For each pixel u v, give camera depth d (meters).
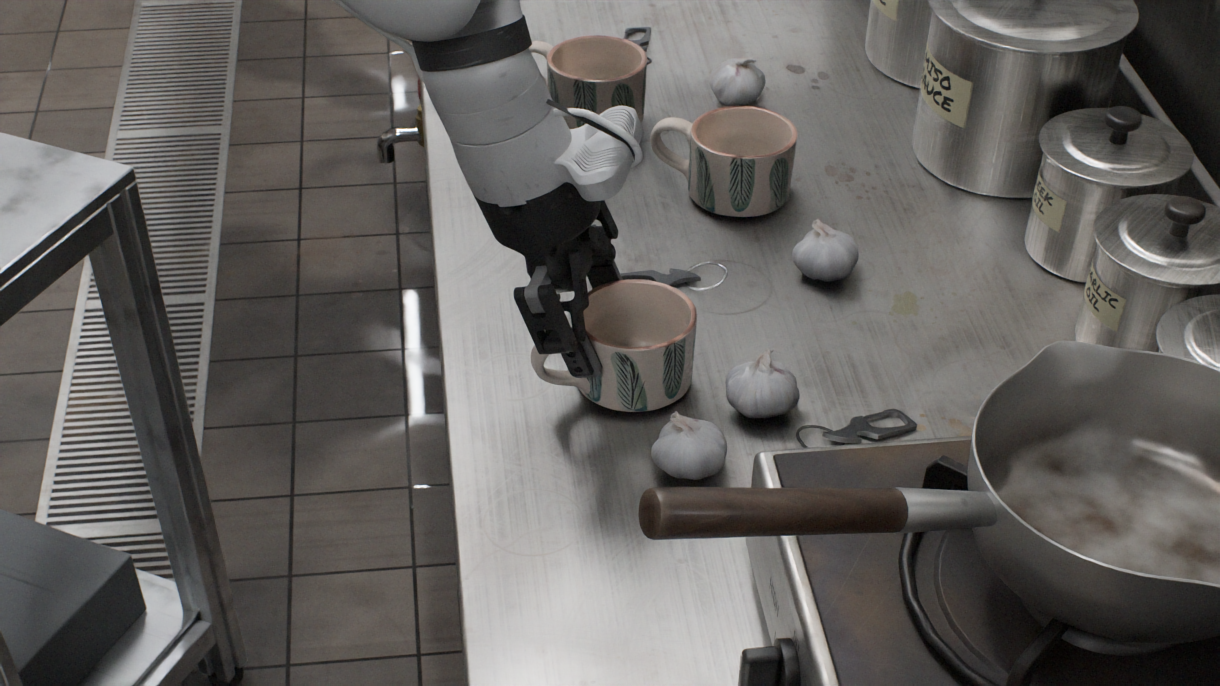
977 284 1.359
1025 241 1.393
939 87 1.423
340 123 2.965
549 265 1.141
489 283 1.351
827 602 0.940
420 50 1.060
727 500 0.794
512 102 1.065
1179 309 1.161
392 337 2.507
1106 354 0.945
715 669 1.048
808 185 1.465
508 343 1.292
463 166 1.107
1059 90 1.374
